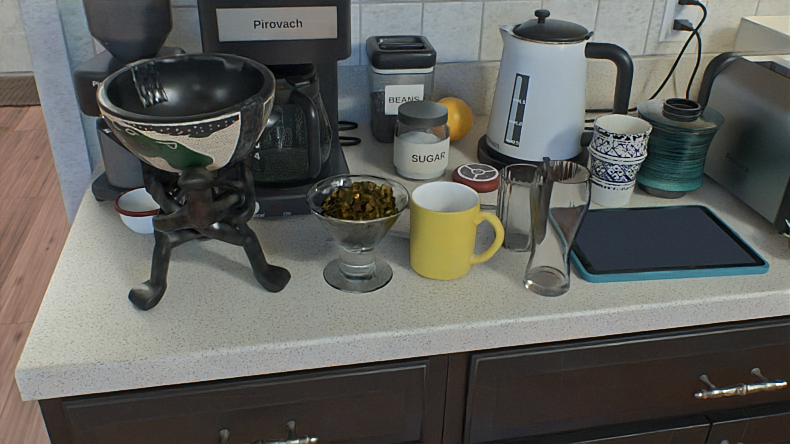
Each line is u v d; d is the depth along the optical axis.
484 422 0.881
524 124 1.066
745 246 0.917
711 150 1.083
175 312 0.784
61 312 0.780
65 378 0.707
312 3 0.830
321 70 1.044
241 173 0.813
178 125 0.659
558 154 1.081
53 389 0.711
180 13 1.158
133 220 0.907
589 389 0.884
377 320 0.780
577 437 0.939
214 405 0.782
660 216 0.983
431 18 1.244
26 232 2.693
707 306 0.834
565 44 1.013
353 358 0.767
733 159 1.035
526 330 0.796
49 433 0.779
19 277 2.430
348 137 1.218
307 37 0.846
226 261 0.877
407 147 1.054
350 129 1.259
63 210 2.849
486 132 1.266
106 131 0.772
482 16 1.261
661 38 1.344
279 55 0.852
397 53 1.116
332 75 1.053
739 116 1.015
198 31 1.178
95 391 0.722
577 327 0.810
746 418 0.976
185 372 0.733
